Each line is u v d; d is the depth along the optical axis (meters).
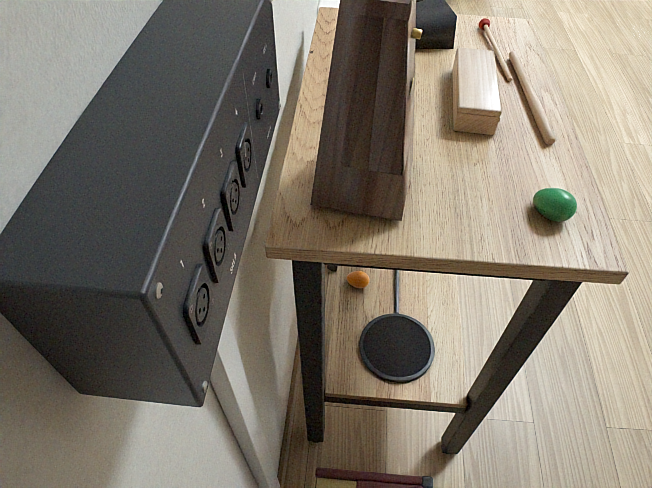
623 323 1.409
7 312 0.177
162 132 0.213
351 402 0.989
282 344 1.010
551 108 0.736
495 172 0.641
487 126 0.680
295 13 0.849
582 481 1.130
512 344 0.732
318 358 0.825
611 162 1.871
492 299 1.463
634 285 1.496
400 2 0.408
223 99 0.231
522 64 0.818
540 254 0.553
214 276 0.234
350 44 0.443
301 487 1.125
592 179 0.635
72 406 0.235
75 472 0.241
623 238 1.620
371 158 0.524
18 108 0.182
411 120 0.554
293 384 1.216
